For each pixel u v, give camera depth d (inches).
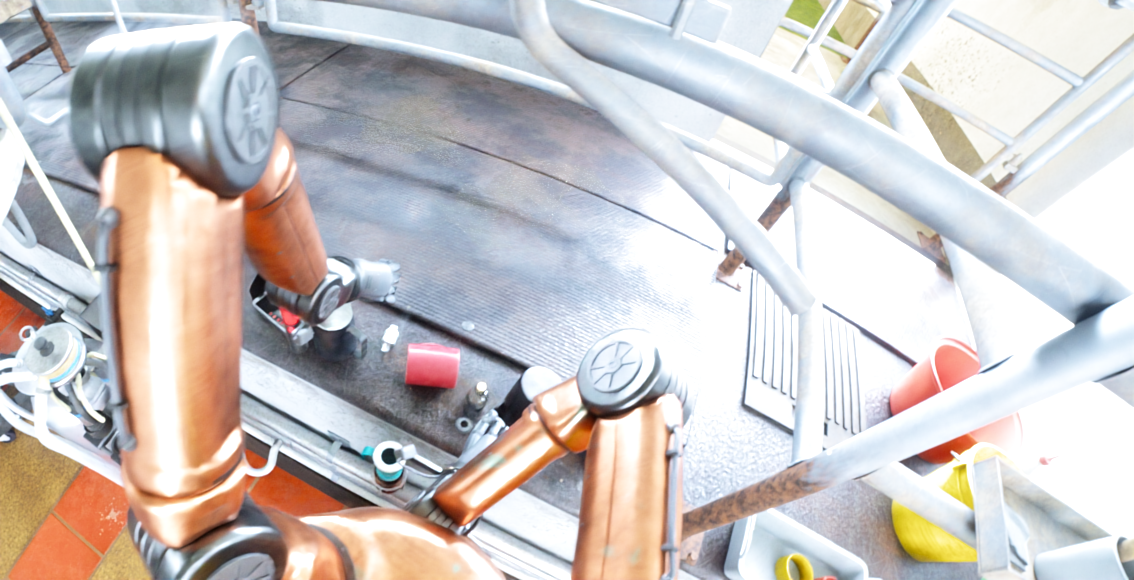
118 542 59.60
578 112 54.76
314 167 48.19
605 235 43.48
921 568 27.91
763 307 40.05
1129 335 5.87
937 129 52.36
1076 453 23.73
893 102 18.44
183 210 8.25
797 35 88.41
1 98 26.52
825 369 36.72
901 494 15.00
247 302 40.55
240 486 12.34
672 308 39.37
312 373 37.30
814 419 20.04
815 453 19.14
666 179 48.50
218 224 9.14
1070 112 28.57
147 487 10.87
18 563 57.63
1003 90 38.70
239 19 72.28
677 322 38.65
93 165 8.10
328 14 66.05
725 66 9.72
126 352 9.41
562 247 42.52
